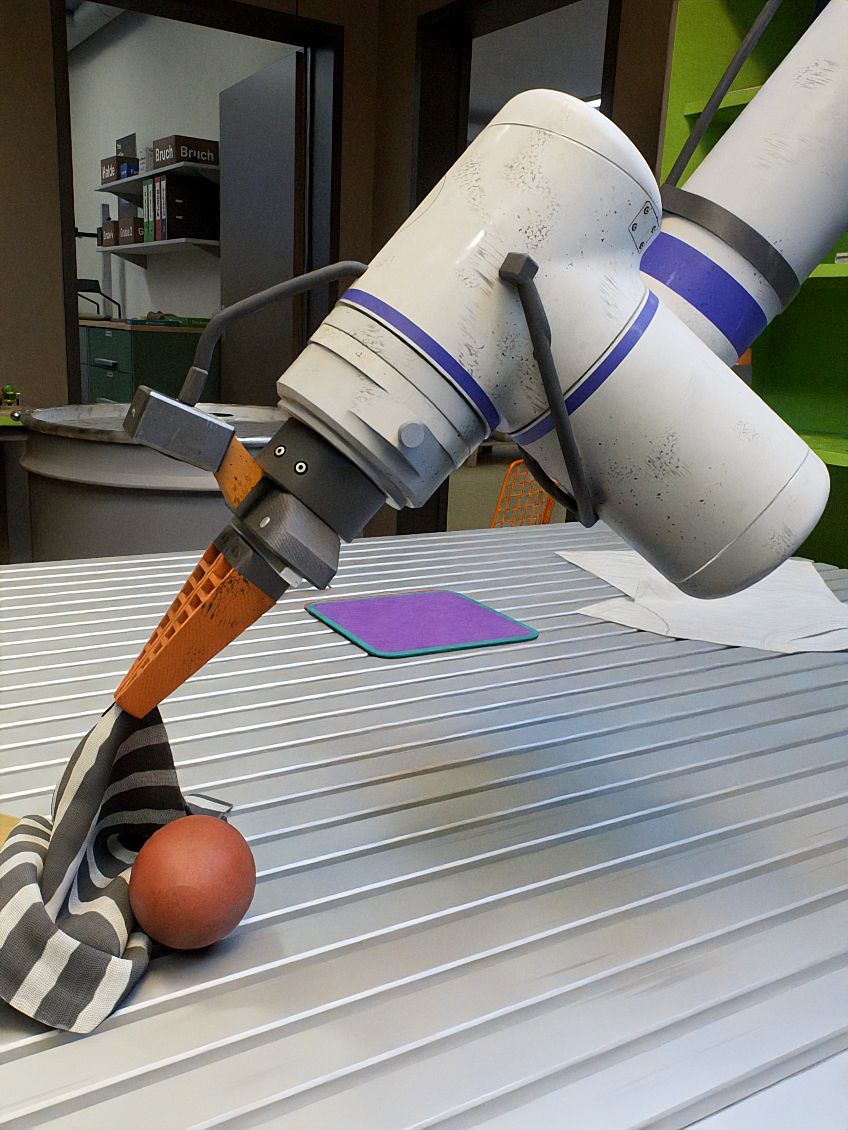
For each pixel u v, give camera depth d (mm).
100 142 7144
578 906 539
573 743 750
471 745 738
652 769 712
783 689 888
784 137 599
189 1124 385
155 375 5215
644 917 532
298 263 4340
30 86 3417
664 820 639
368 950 493
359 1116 392
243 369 4980
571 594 1174
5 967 431
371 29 4010
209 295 5733
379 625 1004
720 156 622
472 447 495
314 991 462
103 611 1034
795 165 597
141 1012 449
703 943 518
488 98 9003
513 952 505
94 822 486
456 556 1341
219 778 668
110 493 1629
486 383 471
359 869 565
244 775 673
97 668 862
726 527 497
